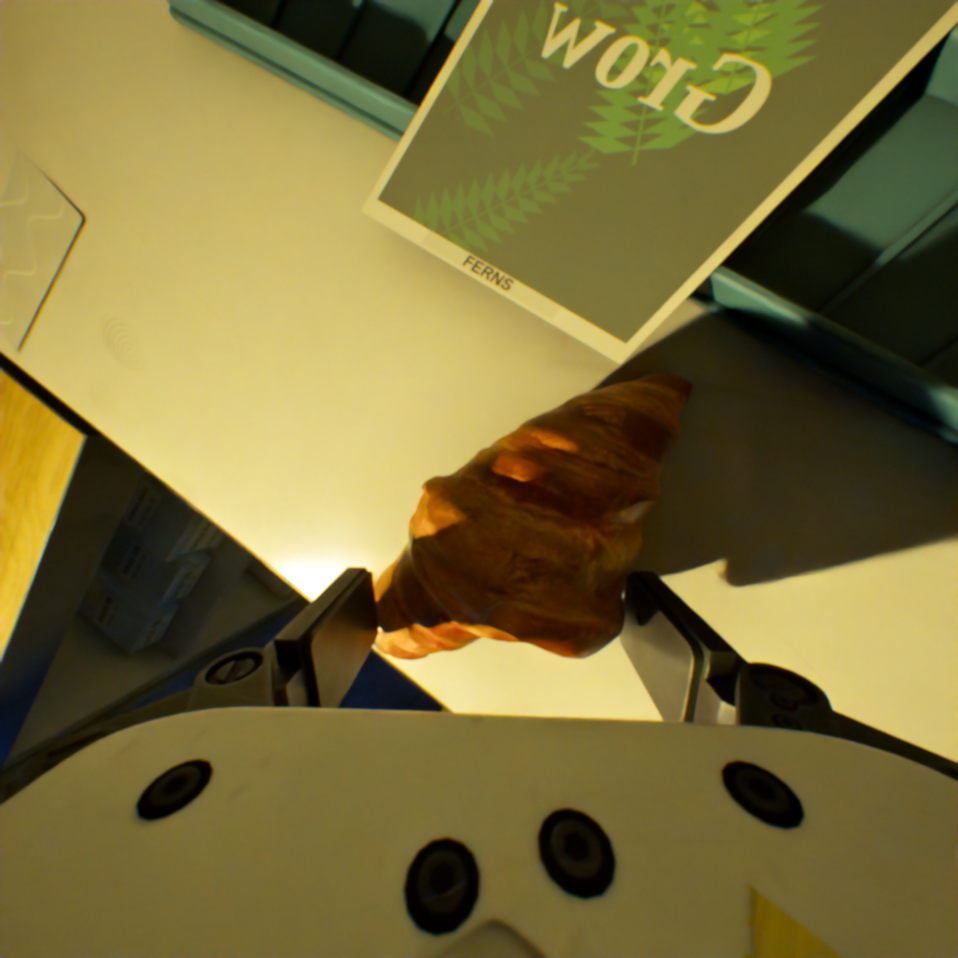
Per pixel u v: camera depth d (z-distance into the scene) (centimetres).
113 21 14.0
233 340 15.4
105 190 15.8
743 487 11.0
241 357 15.4
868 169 8.6
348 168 12.5
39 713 52.5
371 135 12.1
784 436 10.4
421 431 13.7
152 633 62.7
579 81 8.8
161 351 16.7
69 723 53.2
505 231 10.0
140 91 14.3
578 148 9.1
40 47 15.3
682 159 8.6
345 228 13.0
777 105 7.9
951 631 10.2
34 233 17.5
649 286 9.2
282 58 11.4
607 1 8.4
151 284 16.0
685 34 8.1
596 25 8.5
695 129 8.4
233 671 6.8
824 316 9.2
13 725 35.4
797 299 9.4
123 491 23.9
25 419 20.6
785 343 9.7
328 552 16.1
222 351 15.6
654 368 11.0
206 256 14.9
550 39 8.8
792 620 11.3
